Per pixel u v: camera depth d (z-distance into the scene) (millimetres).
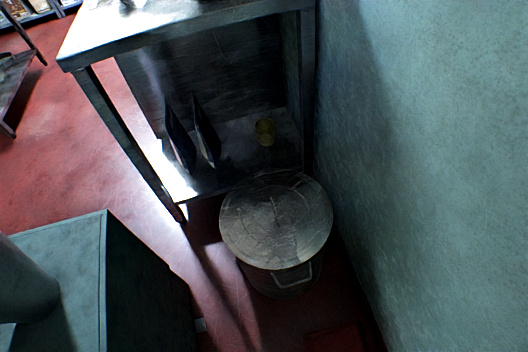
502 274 319
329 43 686
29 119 1918
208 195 1170
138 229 1296
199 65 1116
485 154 310
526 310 294
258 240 781
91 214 654
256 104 1345
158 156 1541
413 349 635
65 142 1708
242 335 997
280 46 1139
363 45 529
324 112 885
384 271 727
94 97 696
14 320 450
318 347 941
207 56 1095
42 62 2343
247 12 637
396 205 580
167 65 1078
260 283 921
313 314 1015
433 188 436
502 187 295
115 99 1895
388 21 424
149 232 1281
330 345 940
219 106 1299
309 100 899
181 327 887
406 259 587
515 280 301
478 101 300
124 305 592
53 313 515
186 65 1100
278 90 1313
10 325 507
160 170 1483
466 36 287
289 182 877
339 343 940
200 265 1171
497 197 305
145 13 665
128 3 716
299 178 882
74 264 576
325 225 787
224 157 1252
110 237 630
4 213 1431
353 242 942
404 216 556
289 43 1040
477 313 380
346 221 962
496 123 282
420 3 340
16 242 621
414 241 537
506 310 323
